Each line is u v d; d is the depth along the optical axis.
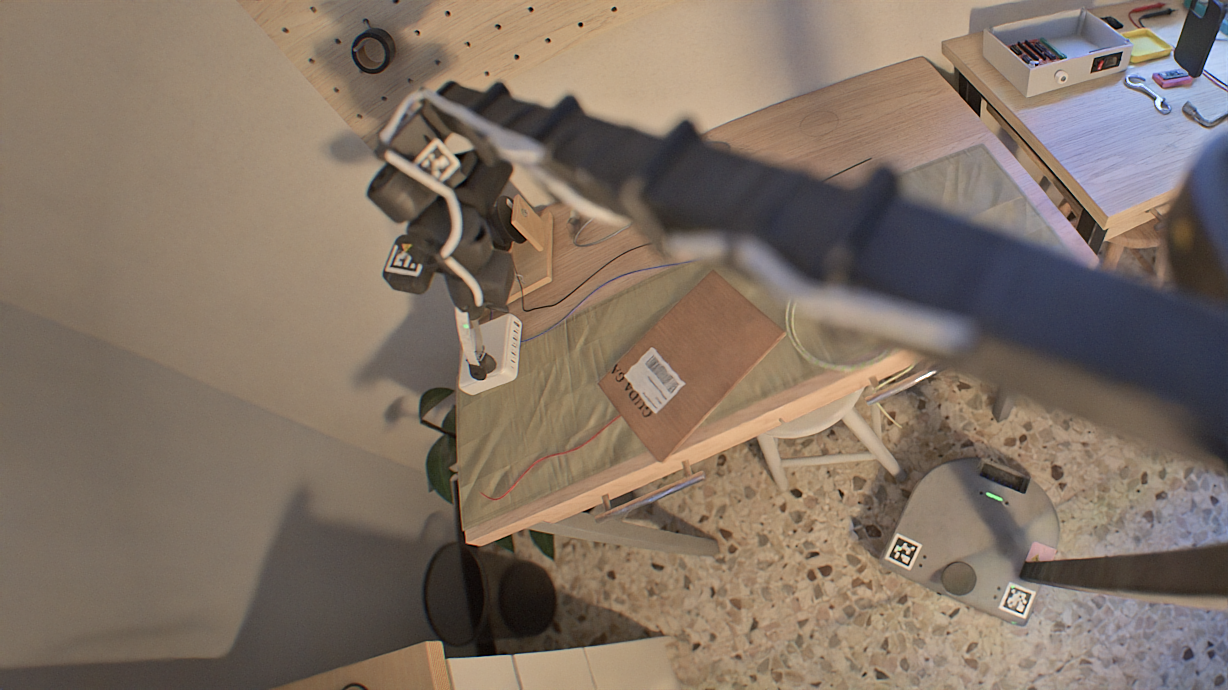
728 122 0.769
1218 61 0.835
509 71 0.481
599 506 0.992
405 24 0.348
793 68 0.750
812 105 0.779
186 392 0.335
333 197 0.422
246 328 0.405
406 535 0.792
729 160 0.199
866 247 0.171
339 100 0.342
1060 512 1.150
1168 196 0.665
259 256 0.372
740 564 1.080
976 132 0.736
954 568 0.936
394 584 0.682
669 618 0.997
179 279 0.280
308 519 0.525
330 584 0.512
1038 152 0.717
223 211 0.297
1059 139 0.700
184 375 0.338
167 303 0.276
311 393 0.575
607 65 0.581
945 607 1.038
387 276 0.300
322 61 0.298
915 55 0.844
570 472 0.470
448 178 0.281
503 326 0.533
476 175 0.304
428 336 0.704
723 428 0.505
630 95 0.637
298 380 0.537
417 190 0.263
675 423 0.502
